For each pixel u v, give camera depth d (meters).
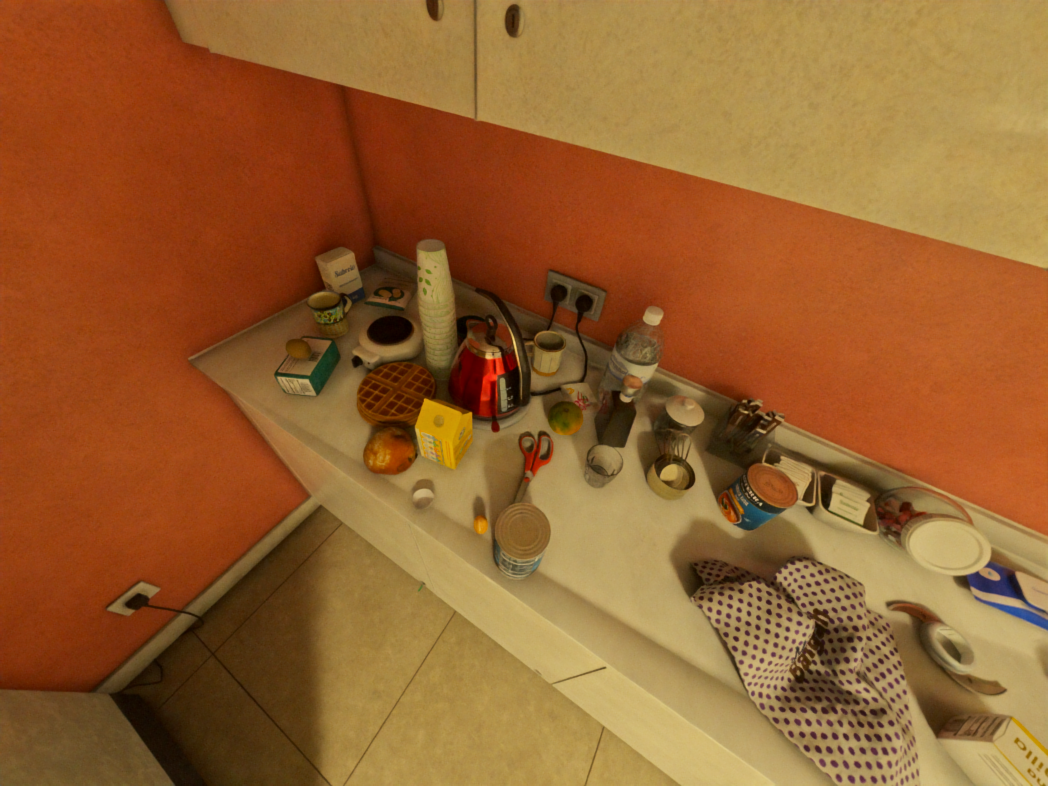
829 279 0.610
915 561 0.682
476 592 0.834
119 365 0.758
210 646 1.180
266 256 0.916
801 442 0.801
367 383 0.816
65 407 0.714
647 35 0.311
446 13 0.381
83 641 0.942
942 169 0.270
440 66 0.418
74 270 0.644
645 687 0.519
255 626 1.227
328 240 1.042
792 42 0.271
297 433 0.754
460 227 0.962
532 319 1.004
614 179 0.691
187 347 0.853
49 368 0.671
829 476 0.735
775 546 0.679
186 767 0.956
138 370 0.790
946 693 0.544
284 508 1.370
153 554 1.004
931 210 0.286
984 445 0.637
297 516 1.433
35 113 0.539
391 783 1.012
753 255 0.647
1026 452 0.610
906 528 0.622
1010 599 0.618
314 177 0.931
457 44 0.394
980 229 0.278
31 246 0.591
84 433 0.757
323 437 0.753
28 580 0.784
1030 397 0.565
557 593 0.592
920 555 0.610
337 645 1.212
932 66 0.245
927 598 0.638
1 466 0.672
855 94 0.270
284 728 1.067
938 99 0.252
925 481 0.728
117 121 0.611
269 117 0.792
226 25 0.548
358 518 1.111
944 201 0.279
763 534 0.693
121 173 0.641
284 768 1.013
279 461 1.248
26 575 0.777
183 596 1.151
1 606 0.763
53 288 0.632
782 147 0.309
